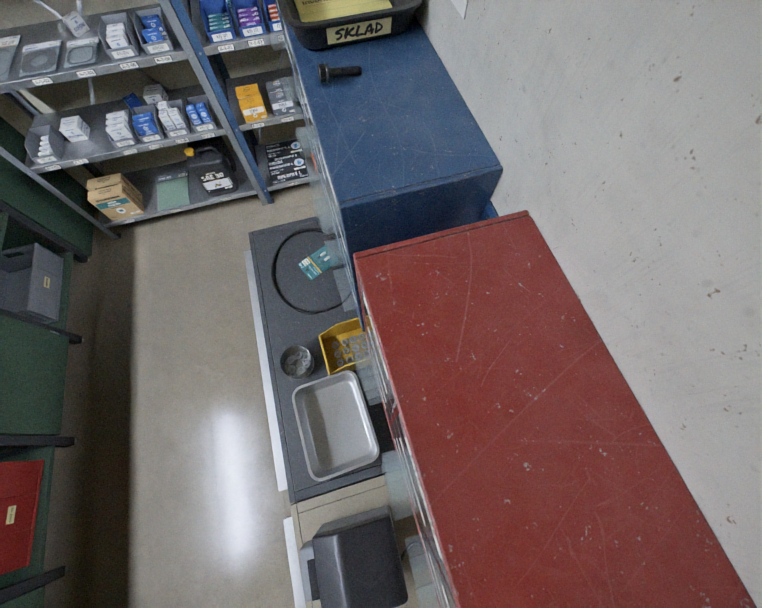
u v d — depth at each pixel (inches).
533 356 8.68
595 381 8.40
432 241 10.12
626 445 7.81
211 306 74.91
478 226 10.34
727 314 5.79
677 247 6.32
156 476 61.45
